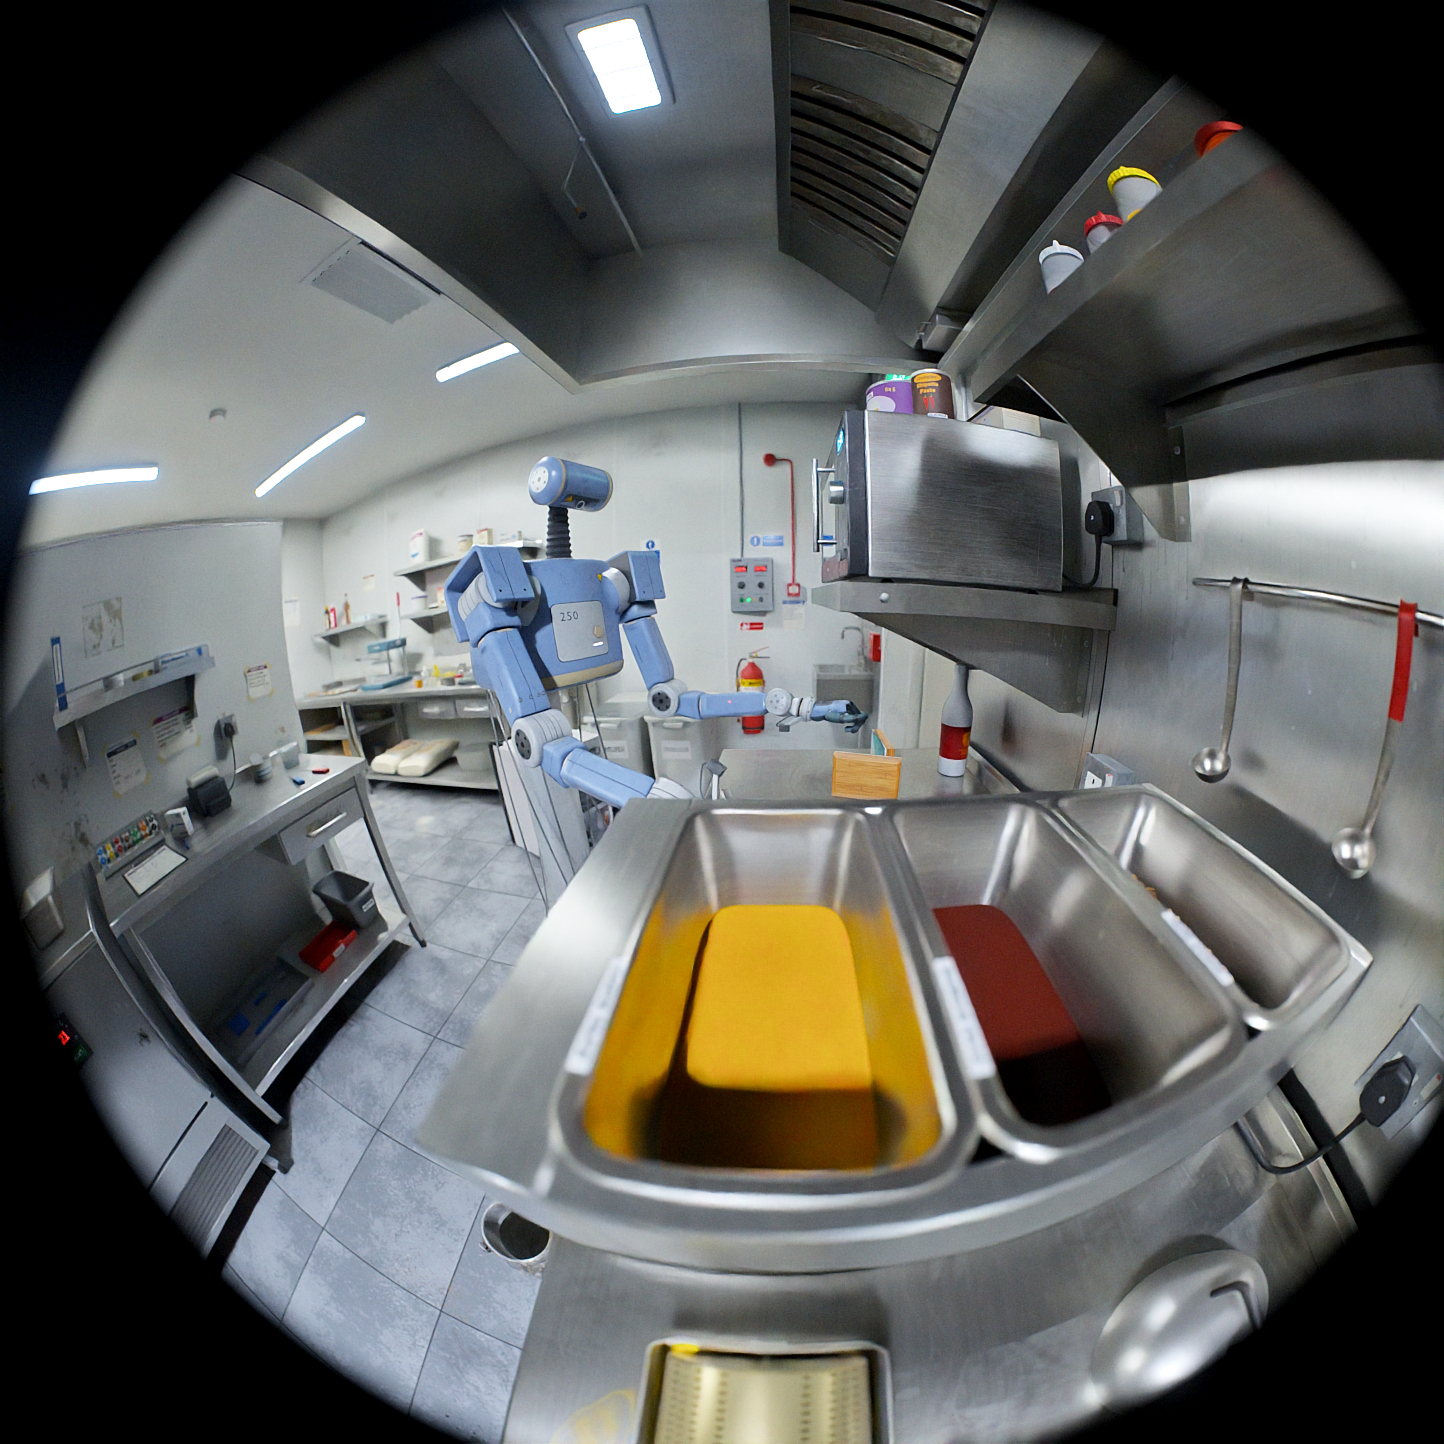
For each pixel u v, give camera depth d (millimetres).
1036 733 822
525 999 180
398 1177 472
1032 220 328
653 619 1169
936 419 556
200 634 654
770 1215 89
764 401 2488
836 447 681
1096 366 304
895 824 375
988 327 658
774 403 2513
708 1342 84
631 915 252
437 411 1746
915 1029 178
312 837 909
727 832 396
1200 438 285
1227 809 326
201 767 685
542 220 530
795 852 398
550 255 643
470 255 398
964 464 577
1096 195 166
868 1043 249
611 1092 153
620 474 2690
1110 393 334
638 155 408
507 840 2379
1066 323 217
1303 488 161
